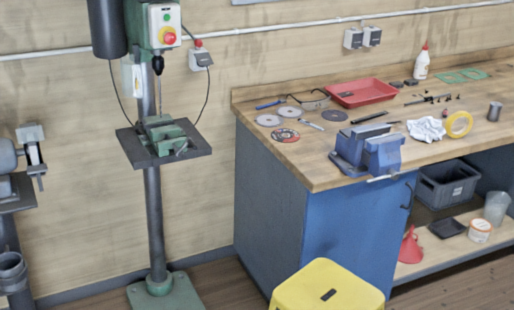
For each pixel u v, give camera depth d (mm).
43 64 1937
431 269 2518
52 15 1870
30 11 1834
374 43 2467
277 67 2377
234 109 2315
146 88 1973
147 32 1635
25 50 1887
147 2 1592
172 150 1849
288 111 2281
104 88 2079
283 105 2331
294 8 2271
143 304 2438
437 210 2885
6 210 1759
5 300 2349
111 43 1837
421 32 2643
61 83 1998
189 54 2147
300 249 2043
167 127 1868
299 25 2296
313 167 1898
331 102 2374
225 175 2544
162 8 1577
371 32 2429
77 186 2233
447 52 2787
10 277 1763
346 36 2433
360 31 2421
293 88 2432
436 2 2592
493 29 2852
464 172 3109
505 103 2426
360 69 2563
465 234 2734
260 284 2497
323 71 2498
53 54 1915
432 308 2535
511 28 2908
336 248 2105
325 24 2378
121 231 2440
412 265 2520
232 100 2322
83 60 1992
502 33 2897
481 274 2747
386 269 2323
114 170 2272
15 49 1871
